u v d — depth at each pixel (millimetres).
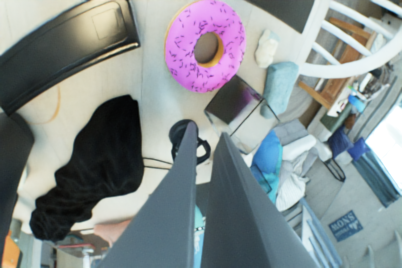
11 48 54
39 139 155
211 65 173
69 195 223
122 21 87
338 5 190
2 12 50
